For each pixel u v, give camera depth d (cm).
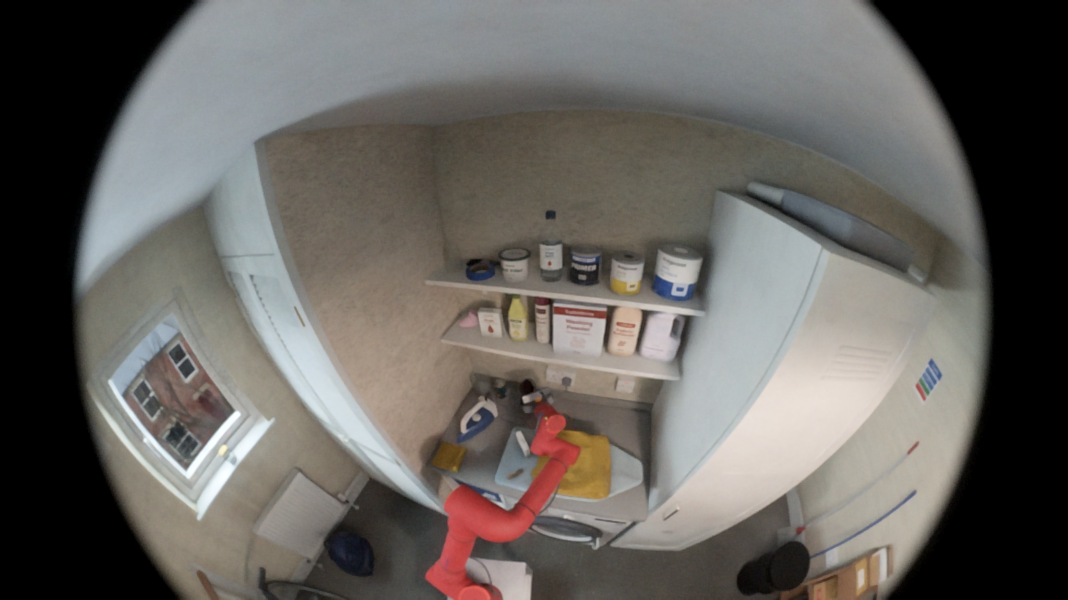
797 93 19.4
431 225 102.7
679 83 35.4
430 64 28.1
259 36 5.9
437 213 105.1
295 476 104.4
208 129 13.5
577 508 94.3
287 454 108.2
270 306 66.2
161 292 39.6
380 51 19.5
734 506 69.8
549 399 113.7
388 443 88.6
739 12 8.8
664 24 15.8
